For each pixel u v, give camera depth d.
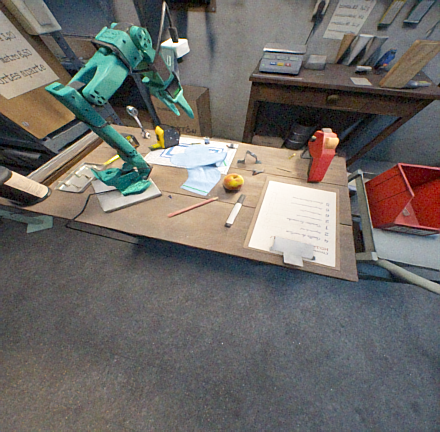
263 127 1.669
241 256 0.341
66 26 1.263
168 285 1.075
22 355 0.871
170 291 1.055
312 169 0.435
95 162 0.495
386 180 0.445
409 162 1.768
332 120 1.513
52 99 0.474
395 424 0.759
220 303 1.022
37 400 0.782
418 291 1.080
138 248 1.213
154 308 1.001
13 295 1.028
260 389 0.815
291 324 0.967
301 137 1.484
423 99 0.913
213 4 0.991
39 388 0.805
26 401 0.780
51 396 0.790
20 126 0.433
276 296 1.049
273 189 0.437
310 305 1.024
